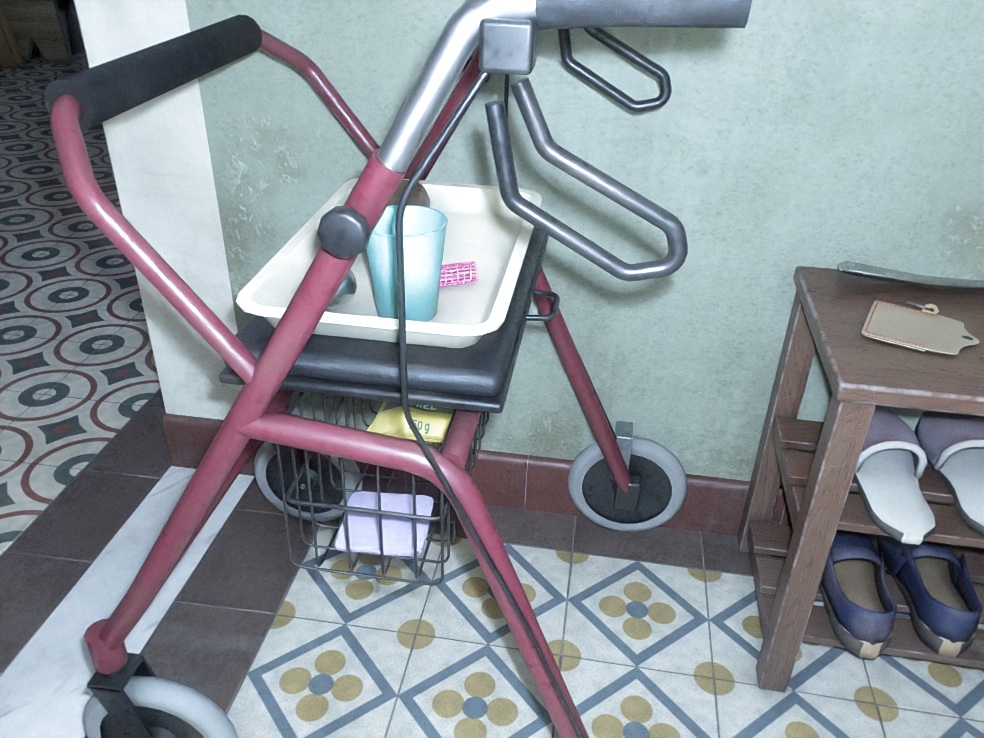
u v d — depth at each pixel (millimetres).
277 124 1121
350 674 1092
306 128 1118
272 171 1157
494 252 859
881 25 953
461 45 488
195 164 1170
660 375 1226
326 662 1107
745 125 1029
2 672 1086
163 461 1461
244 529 1320
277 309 680
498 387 665
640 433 1283
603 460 1263
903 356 890
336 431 657
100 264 2143
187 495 709
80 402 1610
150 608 1179
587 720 1044
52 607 1178
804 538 954
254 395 640
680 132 1045
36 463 1450
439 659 1116
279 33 1060
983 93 972
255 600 1196
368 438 655
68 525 1319
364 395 682
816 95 999
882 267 1093
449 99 955
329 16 1040
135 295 2001
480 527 669
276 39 923
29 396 1623
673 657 1130
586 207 1113
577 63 917
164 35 1085
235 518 1341
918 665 1133
